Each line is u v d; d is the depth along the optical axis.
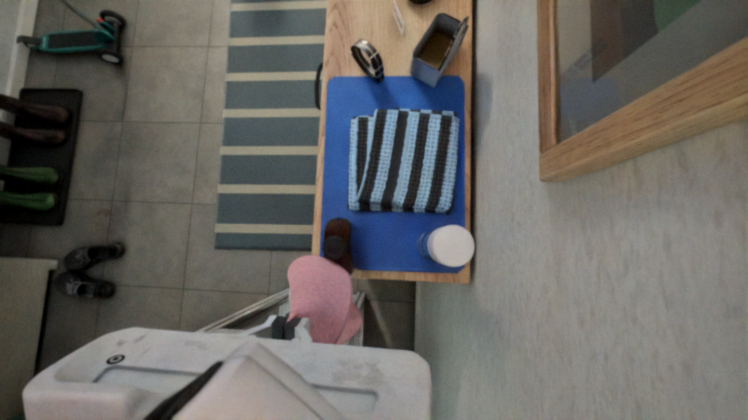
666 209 0.213
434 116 0.635
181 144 1.744
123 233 1.711
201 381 0.080
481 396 0.572
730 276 0.172
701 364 0.186
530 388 0.391
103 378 0.165
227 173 1.701
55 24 1.885
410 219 0.636
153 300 1.659
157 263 1.679
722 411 0.173
